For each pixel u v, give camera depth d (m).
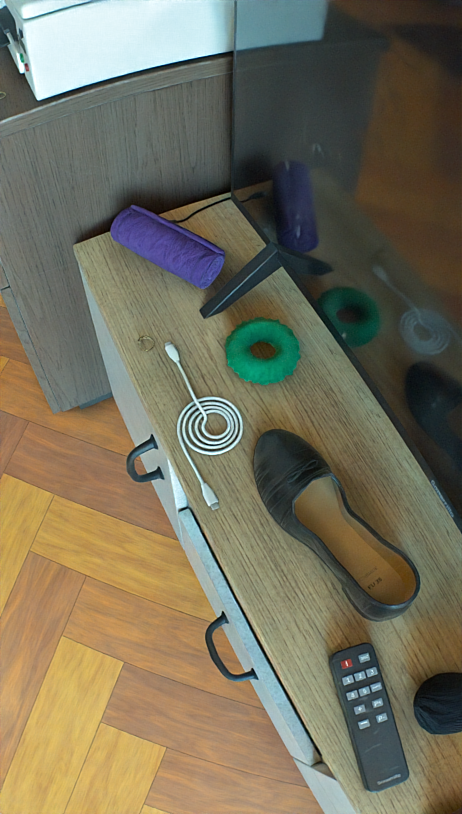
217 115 0.795
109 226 0.882
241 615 0.761
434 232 0.415
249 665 0.793
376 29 0.356
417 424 0.552
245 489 0.635
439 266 0.427
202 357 0.722
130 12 0.589
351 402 0.690
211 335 0.739
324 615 0.562
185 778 0.886
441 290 0.437
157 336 0.739
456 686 0.469
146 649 1.020
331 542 0.593
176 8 0.610
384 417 0.680
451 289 0.424
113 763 0.897
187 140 0.811
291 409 0.685
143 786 0.874
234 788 0.875
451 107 0.332
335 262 0.584
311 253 0.626
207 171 0.880
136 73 0.679
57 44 0.584
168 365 0.716
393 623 0.555
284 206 0.638
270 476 0.615
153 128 0.766
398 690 0.516
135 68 0.666
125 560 1.111
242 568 0.590
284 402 0.690
